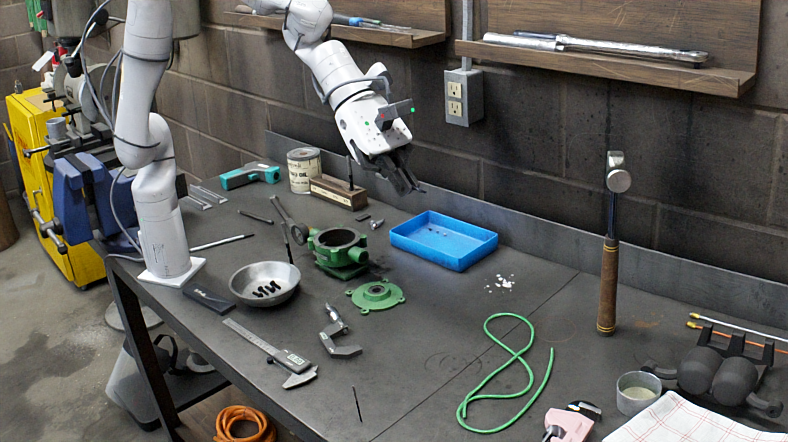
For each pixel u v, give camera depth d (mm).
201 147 2155
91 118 1977
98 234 1268
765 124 987
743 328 1014
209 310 1061
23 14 3320
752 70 961
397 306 1114
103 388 1892
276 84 1758
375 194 1556
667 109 1084
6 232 2781
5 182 3325
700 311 1084
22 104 2380
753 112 997
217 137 2057
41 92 2581
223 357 933
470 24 1272
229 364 918
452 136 1393
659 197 1130
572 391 893
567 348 997
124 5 1645
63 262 2393
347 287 1170
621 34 1081
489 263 1269
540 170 1275
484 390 898
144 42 991
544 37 1129
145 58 1002
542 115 1240
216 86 1985
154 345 1826
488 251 1298
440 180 1446
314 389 881
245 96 1879
